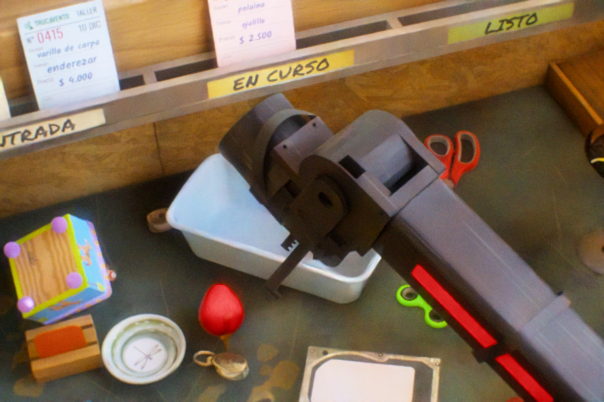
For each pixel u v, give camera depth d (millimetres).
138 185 1310
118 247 1233
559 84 1401
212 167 1242
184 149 1305
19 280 1116
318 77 1042
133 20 964
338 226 653
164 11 970
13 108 972
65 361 1078
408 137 636
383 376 1059
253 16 997
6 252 1116
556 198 1279
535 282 614
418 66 1342
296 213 669
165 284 1190
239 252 1156
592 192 1285
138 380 1064
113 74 980
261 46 1018
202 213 1242
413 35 1045
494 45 1362
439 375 1090
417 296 1158
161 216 1242
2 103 957
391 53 1053
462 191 1291
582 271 1190
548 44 1396
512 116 1394
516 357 599
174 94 993
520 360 598
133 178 1309
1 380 1092
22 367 1105
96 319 1153
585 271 1190
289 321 1148
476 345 623
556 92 1417
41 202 1283
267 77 1018
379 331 1135
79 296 1101
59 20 932
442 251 608
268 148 686
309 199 646
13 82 965
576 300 1159
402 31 1041
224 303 1102
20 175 1239
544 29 1104
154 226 1247
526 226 1245
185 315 1156
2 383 1089
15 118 956
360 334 1133
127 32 972
